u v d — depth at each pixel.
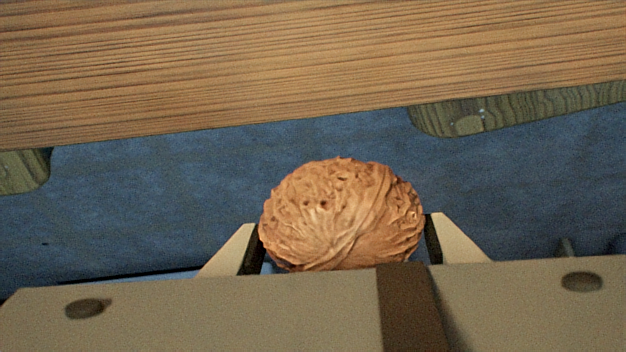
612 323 0.116
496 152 1.840
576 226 2.216
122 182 1.804
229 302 0.133
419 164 1.854
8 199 1.824
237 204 1.937
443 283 0.134
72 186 1.800
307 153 1.770
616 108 1.731
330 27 0.314
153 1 0.294
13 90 0.330
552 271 0.135
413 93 0.356
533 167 1.915
